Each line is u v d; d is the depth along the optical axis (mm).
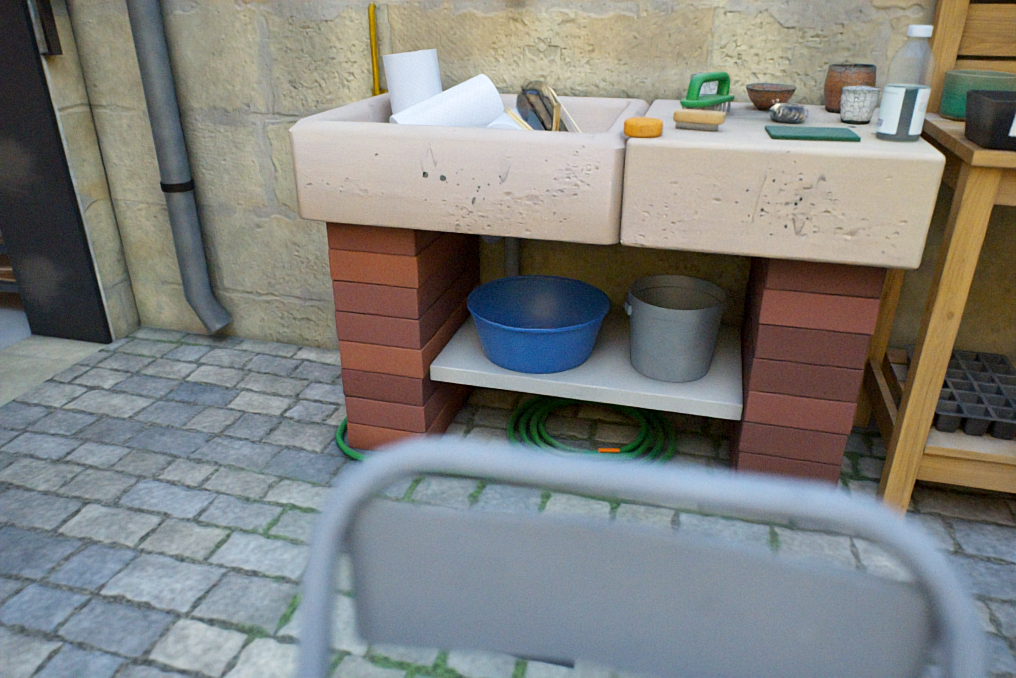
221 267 2334
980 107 1243
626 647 497
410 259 1590
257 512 1626
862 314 1394
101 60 2138
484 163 1398
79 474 1754
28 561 1486
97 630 1326
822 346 1439
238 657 1278
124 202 2325
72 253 2264
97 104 2203
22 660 1267
